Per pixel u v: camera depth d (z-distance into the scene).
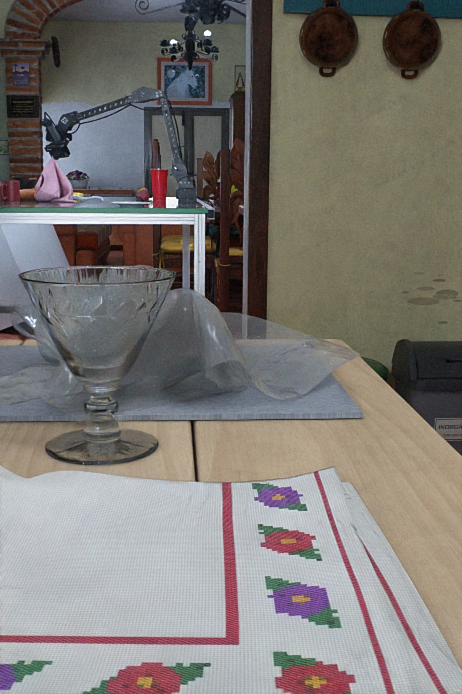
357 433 0.501
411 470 0.439
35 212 3.269
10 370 0.634
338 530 0.350
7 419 0.515
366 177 2.663
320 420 0.528
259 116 2.585
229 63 11.170
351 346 2.773
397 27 2.503
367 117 2.625
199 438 0.489
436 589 0.311
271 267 2.700
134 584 0.304
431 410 2.535
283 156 2.631
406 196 2.684
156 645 0.264
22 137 7.355
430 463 0.450
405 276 2.737
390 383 2.808
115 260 9.848
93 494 0.373
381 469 0.440
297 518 0.364
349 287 2.732
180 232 8.088
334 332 2.759
